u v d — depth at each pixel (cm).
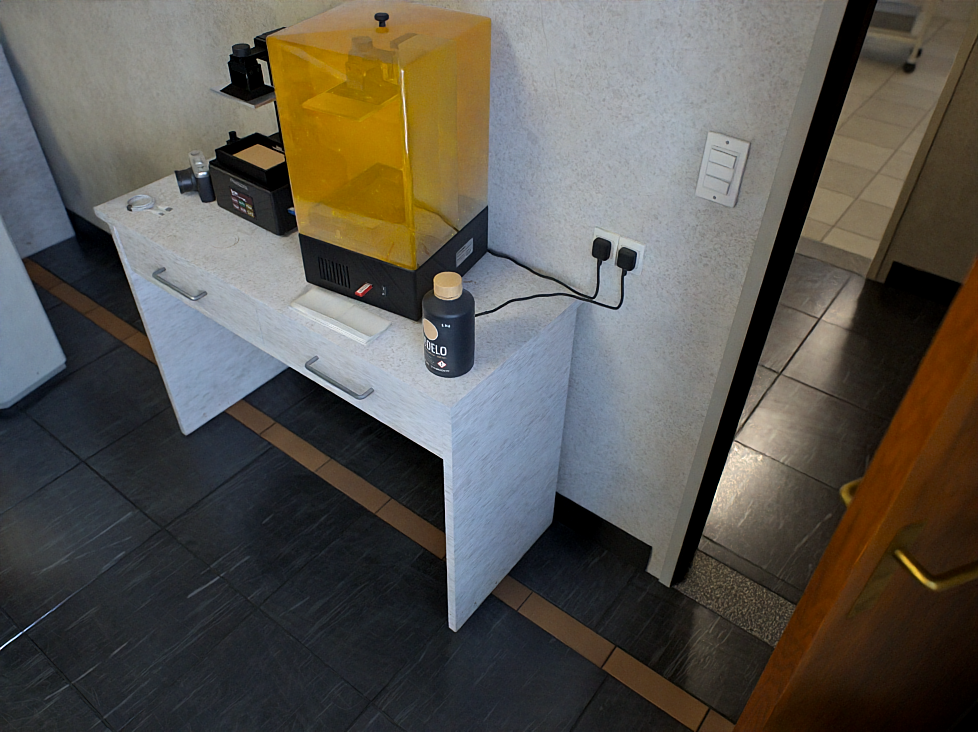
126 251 193.7
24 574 201.1
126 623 190.9
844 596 89.8
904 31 478.2
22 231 308.6
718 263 141.5
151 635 188.6
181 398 230.9
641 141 138.1
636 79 132.4
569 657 185.9
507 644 188.2
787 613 195.7
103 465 229.8
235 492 222.8
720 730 173.2
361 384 155.2
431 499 221.9
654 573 202.9
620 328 164.9
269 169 169.4
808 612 95.0
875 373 266.8
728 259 139.7
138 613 193.0
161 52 218.2
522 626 191.9
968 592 107.5
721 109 125.9
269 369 256.8
